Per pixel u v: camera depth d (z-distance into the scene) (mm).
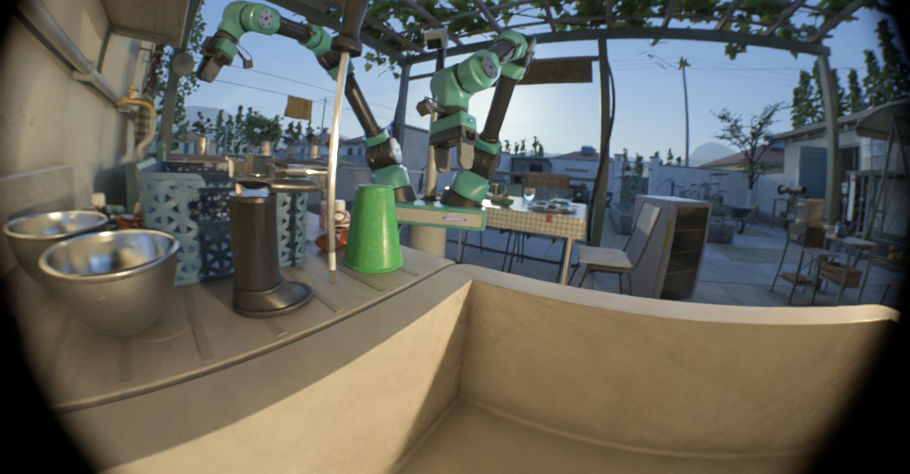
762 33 1253
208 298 153
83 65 137
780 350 97
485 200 1839
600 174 2184
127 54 401
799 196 2448
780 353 96
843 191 1297
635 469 133
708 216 1360
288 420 89
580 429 205
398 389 177
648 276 1509
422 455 189
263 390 90
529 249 2998
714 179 5757
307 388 104
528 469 167
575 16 2320
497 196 1747
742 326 131
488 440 215
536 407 238
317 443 101
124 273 68
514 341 261
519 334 259
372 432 146
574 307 230
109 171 381
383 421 159
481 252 2792
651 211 1314
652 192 6881
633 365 188
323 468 99
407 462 177
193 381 73
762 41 1235
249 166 164
